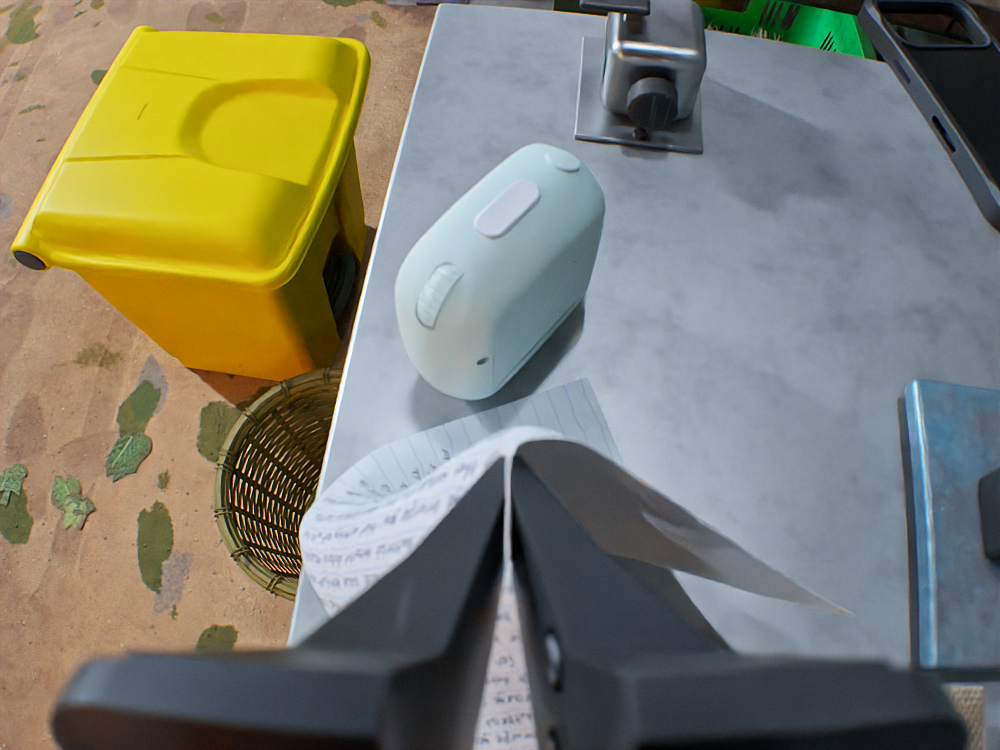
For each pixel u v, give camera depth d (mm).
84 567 992
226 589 983
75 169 756
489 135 311
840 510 241
